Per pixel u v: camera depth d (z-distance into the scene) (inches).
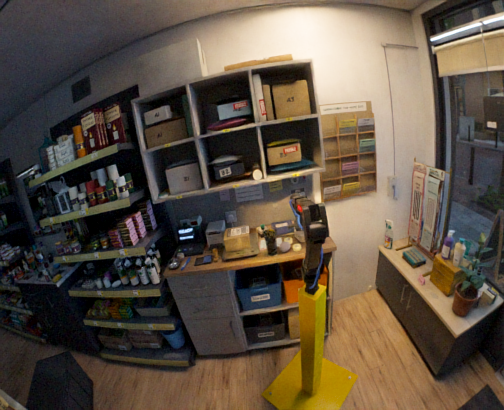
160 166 59.53
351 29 50.50
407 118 57.67
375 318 64.13
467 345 32.22
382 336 56.64
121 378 56.83
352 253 71.87
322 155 49.83
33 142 59.93
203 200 65.99
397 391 38.71
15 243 69.33
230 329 58.87
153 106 57.85
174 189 54.78
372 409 37.34
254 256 52.83
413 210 57.86
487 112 29.43
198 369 60.85
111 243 55.68
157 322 57.44
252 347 62.67
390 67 53.18
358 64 53.73
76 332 59.99
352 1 46.67
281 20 50.79
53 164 45.77
